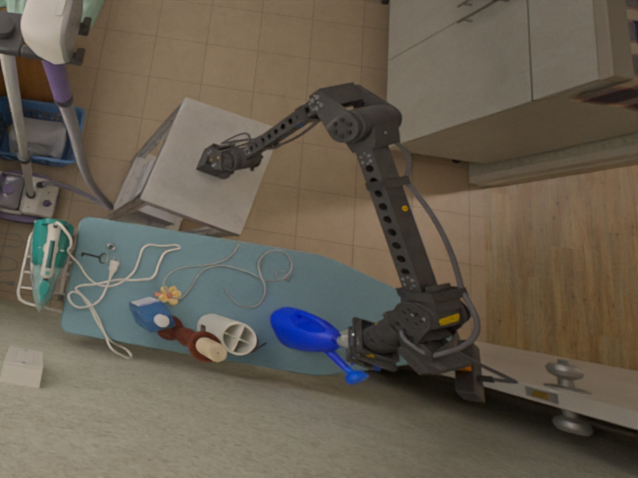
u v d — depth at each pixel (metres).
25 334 1.111
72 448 0.468
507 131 1.561
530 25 1.392
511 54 1.433
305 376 1.196
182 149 1.222
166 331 0.990
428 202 1.955
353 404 0.937
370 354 0.730
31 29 0.437
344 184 1.973
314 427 0.708
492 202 1.955
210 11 2.182
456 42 1.656
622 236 1.921
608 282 1.874
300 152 2.009
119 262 1.044
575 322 1.836
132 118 2.046
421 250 0.629
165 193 1.192
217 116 1.245
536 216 1.941
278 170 1.988
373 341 0.724
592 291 1.865
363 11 2.183
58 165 1.987
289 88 2.084
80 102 2.065
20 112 0.759
